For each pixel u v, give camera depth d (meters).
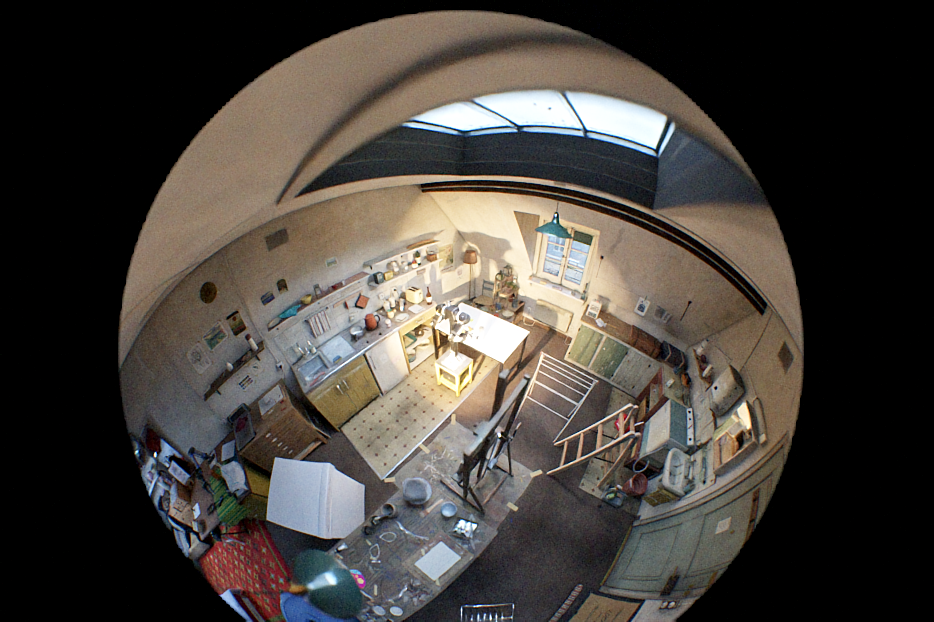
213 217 0.157
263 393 1.738
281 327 1.739
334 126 0.118
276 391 1.707
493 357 2.386
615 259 1.826
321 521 0.934
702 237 0.473
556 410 2.599
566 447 1.995
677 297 1.504
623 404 2.557
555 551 1.321
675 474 1.080
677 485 0.954
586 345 2.865
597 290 2.694
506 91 0.075
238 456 1.196
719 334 1.164
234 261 1.008
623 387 2.720
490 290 4.116
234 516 0.743
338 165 0.554
